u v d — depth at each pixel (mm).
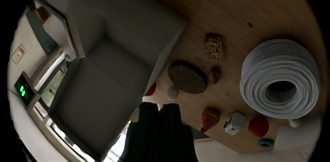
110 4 220
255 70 192
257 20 182
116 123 387
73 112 378
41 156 1790
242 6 180
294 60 139
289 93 210
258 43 211
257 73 193
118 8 220
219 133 576
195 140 1316
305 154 213
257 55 194
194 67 345
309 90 144
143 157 53
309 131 201
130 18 217
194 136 1419
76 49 456
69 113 376
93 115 383
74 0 205
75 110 379
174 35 226
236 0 179
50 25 379
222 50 262
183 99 504
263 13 167
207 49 273
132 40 387
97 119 383
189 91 417
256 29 195
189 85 395
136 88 404
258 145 452
